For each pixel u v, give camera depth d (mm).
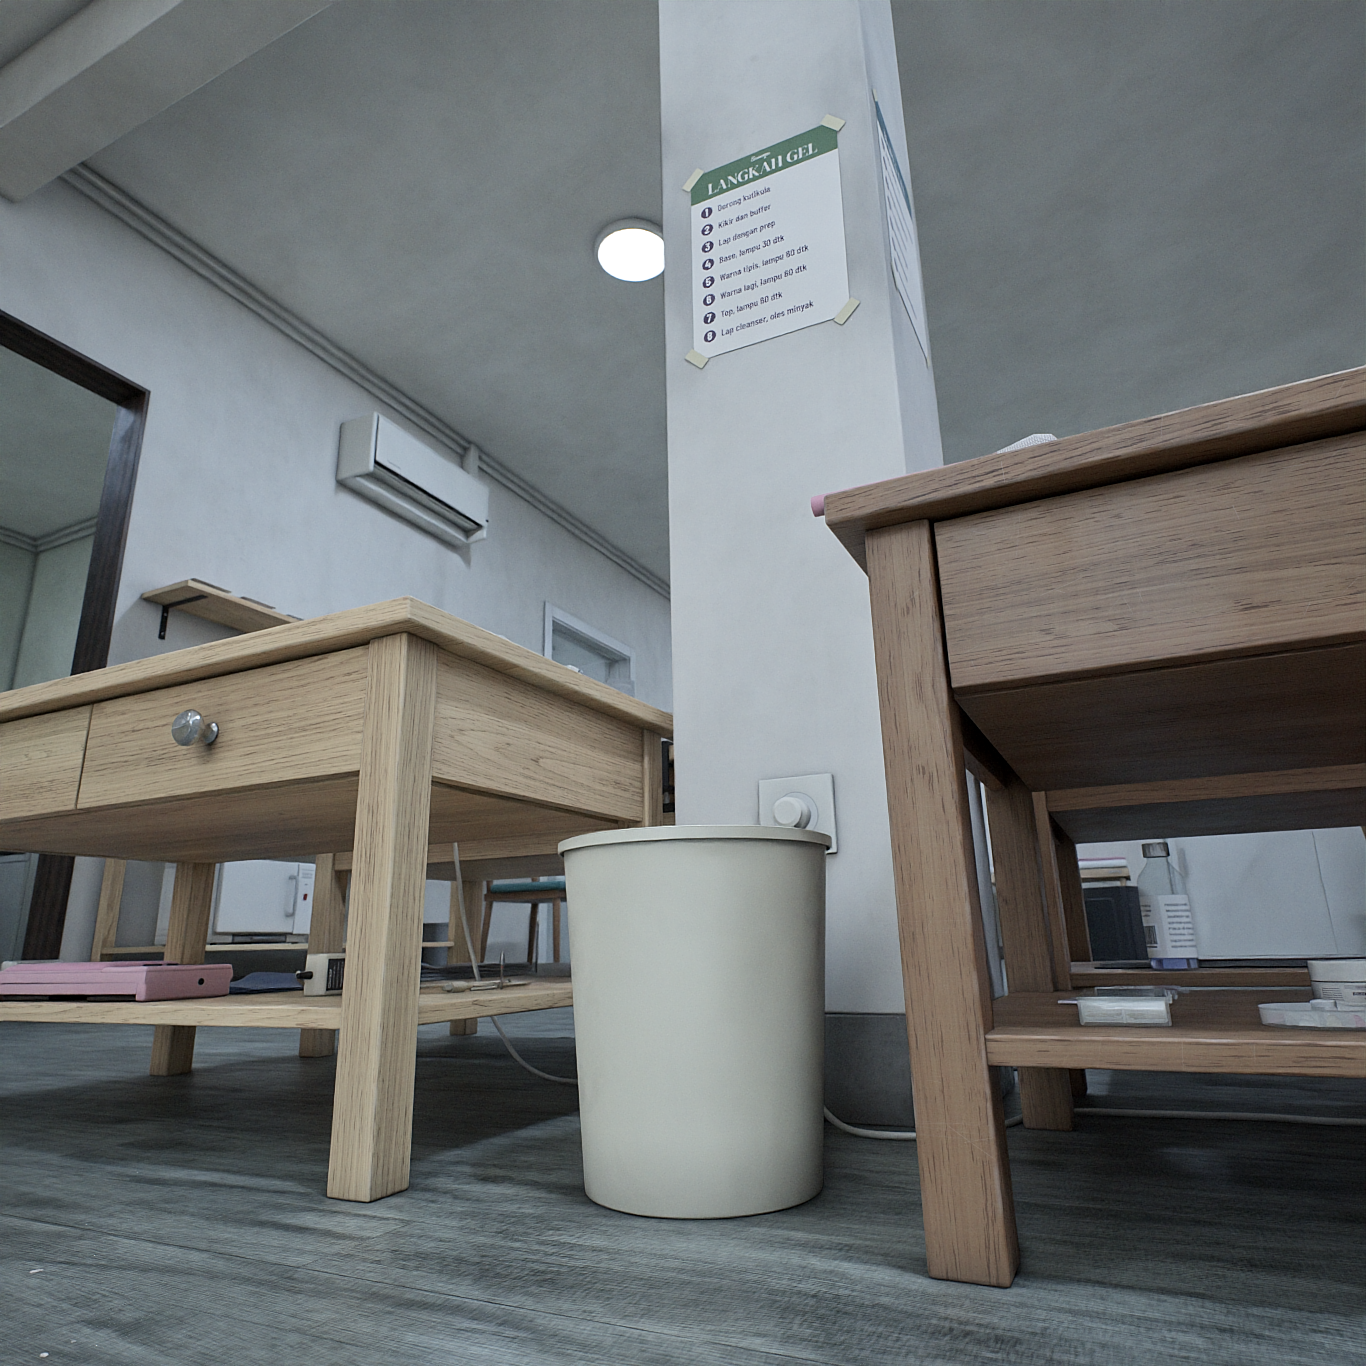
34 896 2767
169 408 3268
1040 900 872
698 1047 602
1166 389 4468
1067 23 2663
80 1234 581
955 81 2835
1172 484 516
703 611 1087
